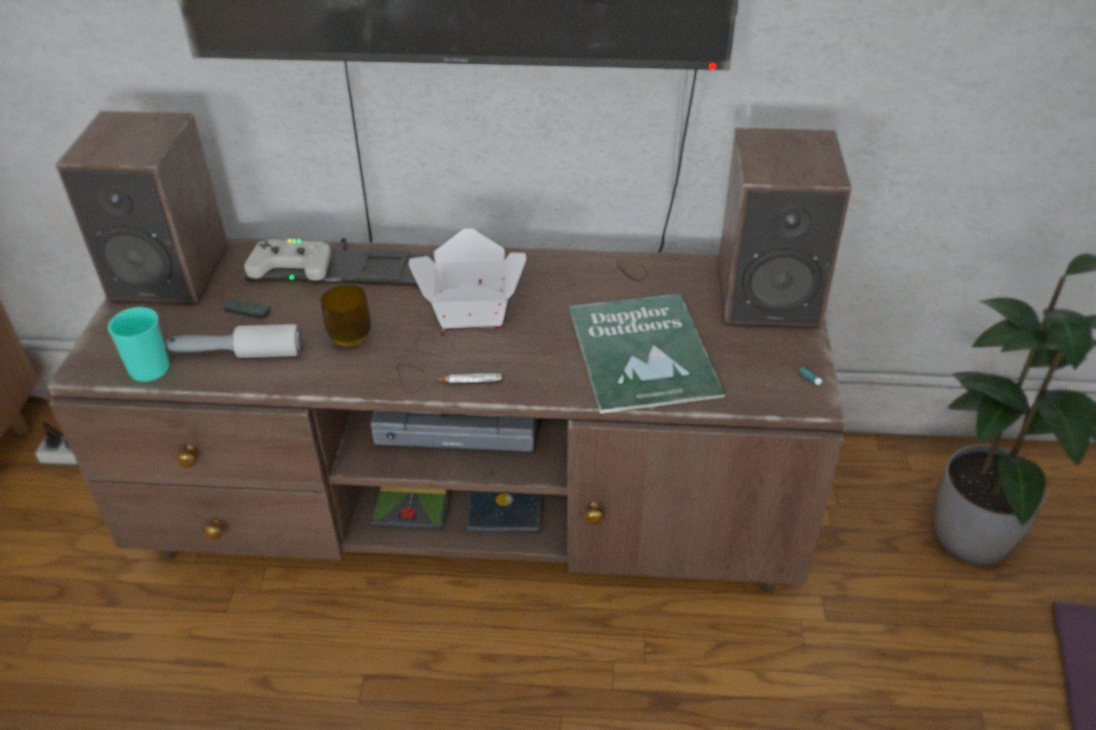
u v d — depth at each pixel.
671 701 1.797
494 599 1.962
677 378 1.656
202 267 1.833
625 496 1.720
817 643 1.882
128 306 1.819
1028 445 2.256
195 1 1.640
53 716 1.784
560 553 1.882
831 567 2.012
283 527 1.843
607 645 1.883
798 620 1.920
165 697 1.810
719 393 1.629
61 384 1.665
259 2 1.633
